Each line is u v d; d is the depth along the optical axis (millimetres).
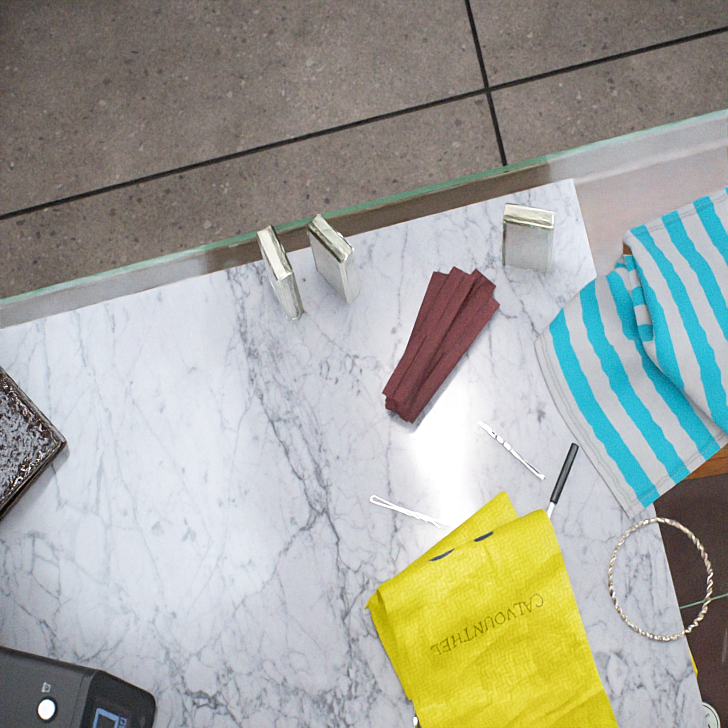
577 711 893
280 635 928
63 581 944
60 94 2131
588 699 902
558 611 906
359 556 942
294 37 2148
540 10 2148
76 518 957
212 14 2166
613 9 2145
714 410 951
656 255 986
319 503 955
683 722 902
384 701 912
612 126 2082
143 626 932
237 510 955
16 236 2059
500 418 969
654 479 949
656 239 1003
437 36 2140
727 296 977
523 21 2143
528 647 907
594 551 938
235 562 944
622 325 984
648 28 2132
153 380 986
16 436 962
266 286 1005
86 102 2125
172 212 2062
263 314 999
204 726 911
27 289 2032
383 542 945
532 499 951
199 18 2164
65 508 959
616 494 947
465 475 957
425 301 993
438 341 973
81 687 855
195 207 2064
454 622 893
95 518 956
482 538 907
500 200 1020
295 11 2162
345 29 2149
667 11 2141
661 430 963
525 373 979
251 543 948
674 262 985
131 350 994
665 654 916
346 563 941
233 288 1006
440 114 2098
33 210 2079
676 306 960
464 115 2096
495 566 897
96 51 2152
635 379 972
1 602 940
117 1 2179
